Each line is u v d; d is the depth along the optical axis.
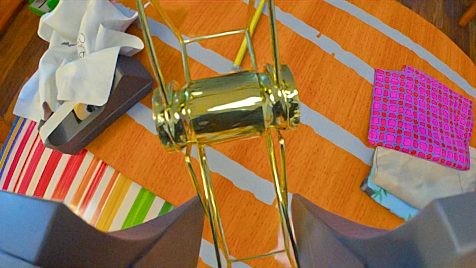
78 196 0.309
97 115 0.303
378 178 0.286
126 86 0.304
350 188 0.310
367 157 0.321
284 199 0.140
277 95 0.108
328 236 0.081
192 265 0.112
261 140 0.330
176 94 0.110
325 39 0.372
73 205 0.305
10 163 0.321
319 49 0.367
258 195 0.310
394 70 0.357
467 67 0.362
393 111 0.320
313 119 0.336
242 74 0.111
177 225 0.092
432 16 1.312
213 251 0.291
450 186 0.279
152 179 0.317
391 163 0.297
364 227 0.078
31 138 0.333
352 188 0.310
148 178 0.317
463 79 0.354
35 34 1.327
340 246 0.070
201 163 0.140
